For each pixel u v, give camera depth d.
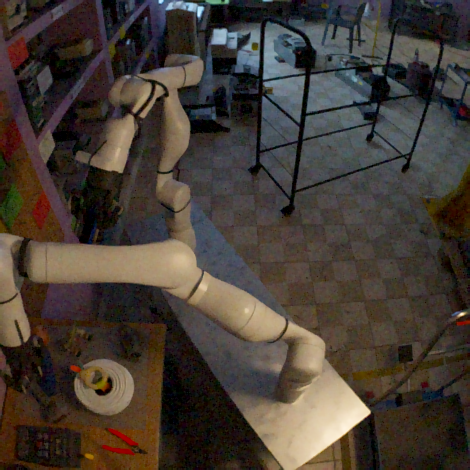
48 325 1.079
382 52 4.794
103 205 0.747
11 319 0.535
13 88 1.007
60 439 0.779
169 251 0.617
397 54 4.836
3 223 0.987
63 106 1.438
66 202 1.540
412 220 2.453
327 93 3.711
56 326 1.078
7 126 0.977
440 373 1.681
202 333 1.183
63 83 1.564
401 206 2.548
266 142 3.061
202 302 0.710
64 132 1.764
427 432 1.236
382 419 1.311
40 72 1.276
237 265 1.366
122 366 0.970
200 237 1.458
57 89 1.522
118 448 0.821
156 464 0.805
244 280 1.321
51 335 1.055
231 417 1.417
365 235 2.365
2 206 0.972
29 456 0.756
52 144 1.356
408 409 1.325
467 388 1.592
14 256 0.537
